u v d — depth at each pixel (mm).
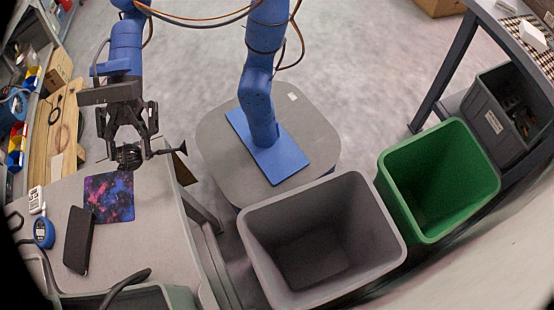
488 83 1118
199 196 1222
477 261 473
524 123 1069
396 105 1495
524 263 265
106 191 545
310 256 1086
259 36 595
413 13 1971
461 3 1912
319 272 1048
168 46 1758
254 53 675
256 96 756
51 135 1214
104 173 569
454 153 893
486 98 966
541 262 219
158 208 537
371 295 856
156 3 2084
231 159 998
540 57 577
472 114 1078
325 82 1573
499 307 205
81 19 2113
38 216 482
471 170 824
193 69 1633
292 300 715
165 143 629
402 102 1506
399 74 1616
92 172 571
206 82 1576
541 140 1062
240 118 1078
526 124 1066
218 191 1238
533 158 684
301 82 1571
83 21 2083
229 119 1075
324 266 1062
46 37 1601
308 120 1086
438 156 984
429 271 717
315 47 1723
